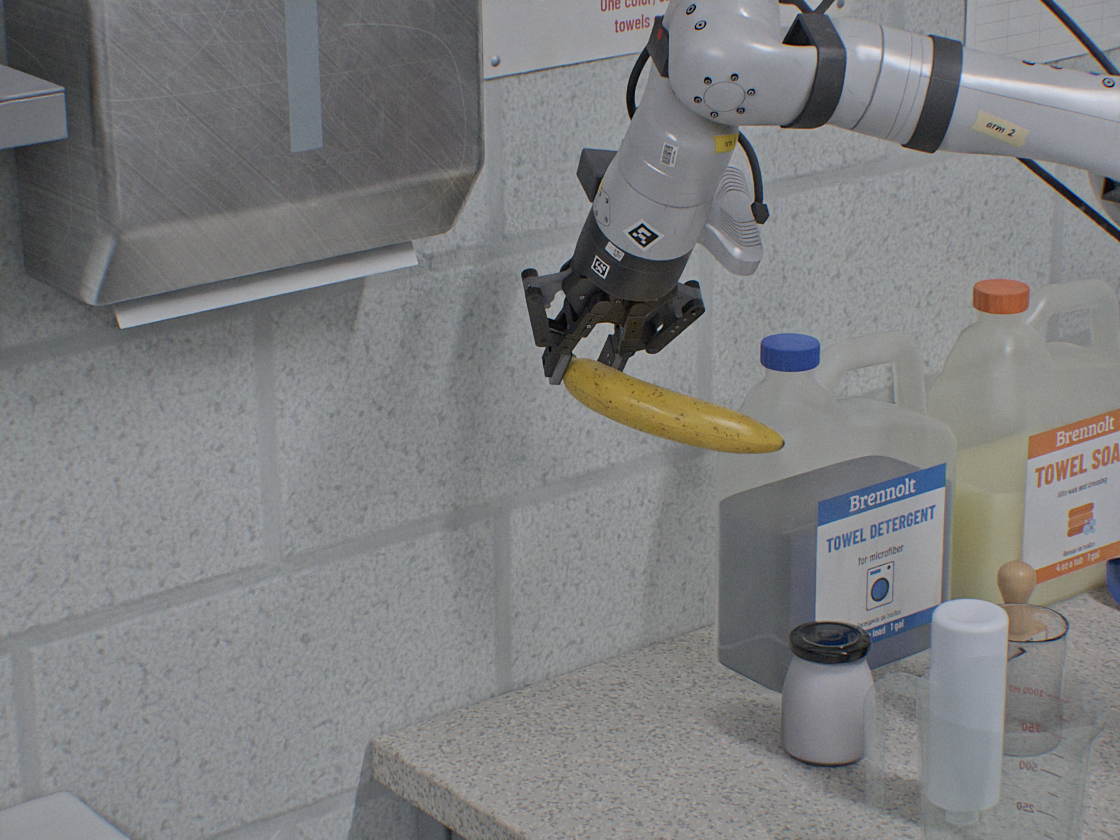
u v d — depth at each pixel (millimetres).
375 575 1995
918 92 1674
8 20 1677
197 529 1887
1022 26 2260
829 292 2208
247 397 1883
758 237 1801
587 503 2106
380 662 2020
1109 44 2333
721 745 2007
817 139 2154
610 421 2098
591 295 1848
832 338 2224
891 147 2208
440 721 2051
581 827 1889
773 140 2125
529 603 2096
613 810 1913
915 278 2266
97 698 1873
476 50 1764
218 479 1887
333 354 1919
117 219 1634
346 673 2003
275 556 1935
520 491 2060
